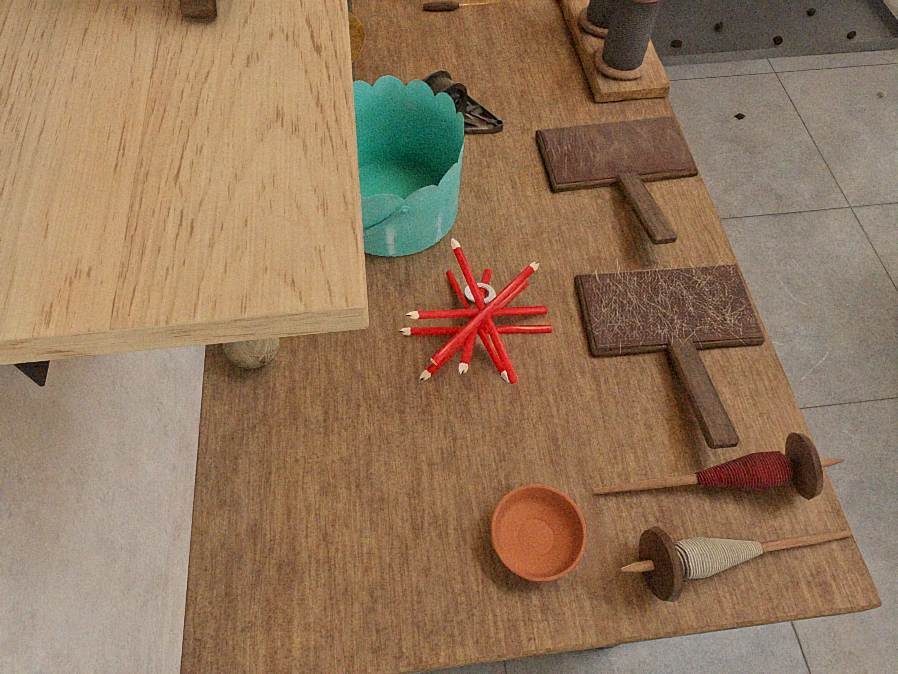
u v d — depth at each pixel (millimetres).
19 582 368
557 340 753
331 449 684
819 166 1994
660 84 942
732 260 813
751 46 2275
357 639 593
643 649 1317
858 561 631
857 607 611
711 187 1947
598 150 888
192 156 290
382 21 1048
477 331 732
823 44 2211
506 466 676
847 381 1625
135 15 341
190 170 286
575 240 826
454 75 983
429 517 649
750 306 762
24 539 376
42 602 388
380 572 622
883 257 1820
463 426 698
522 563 617
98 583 455
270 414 703
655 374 732
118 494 498
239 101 308
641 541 616
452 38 1027
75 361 454
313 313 252
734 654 1313
